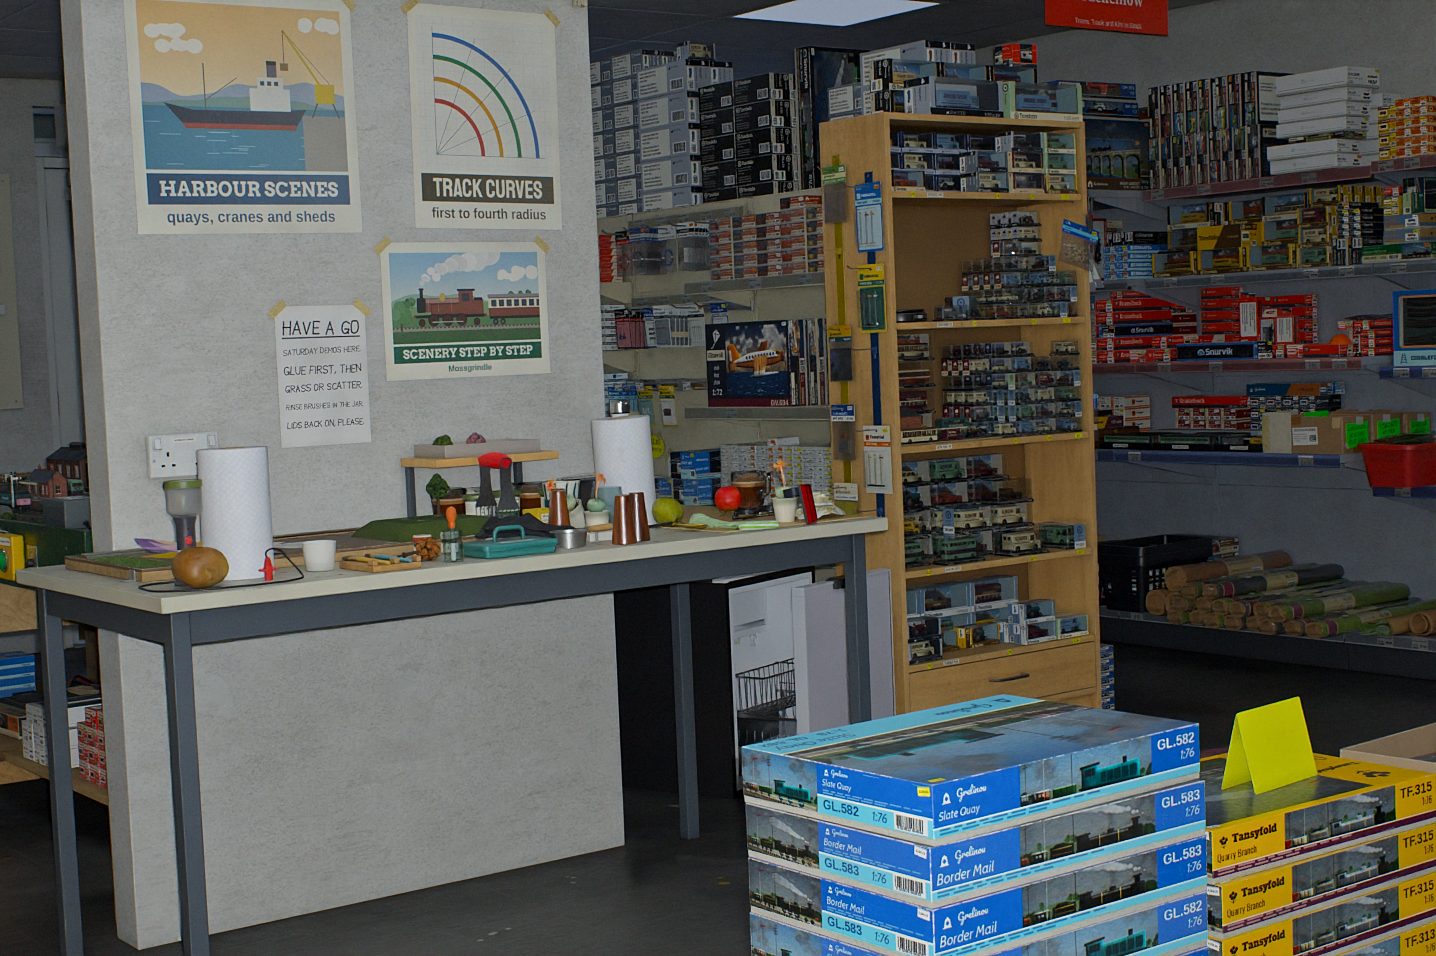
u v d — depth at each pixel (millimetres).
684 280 7029
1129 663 7156
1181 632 7376
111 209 4034
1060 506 6210
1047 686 6016
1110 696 6292
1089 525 6120
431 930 4172
